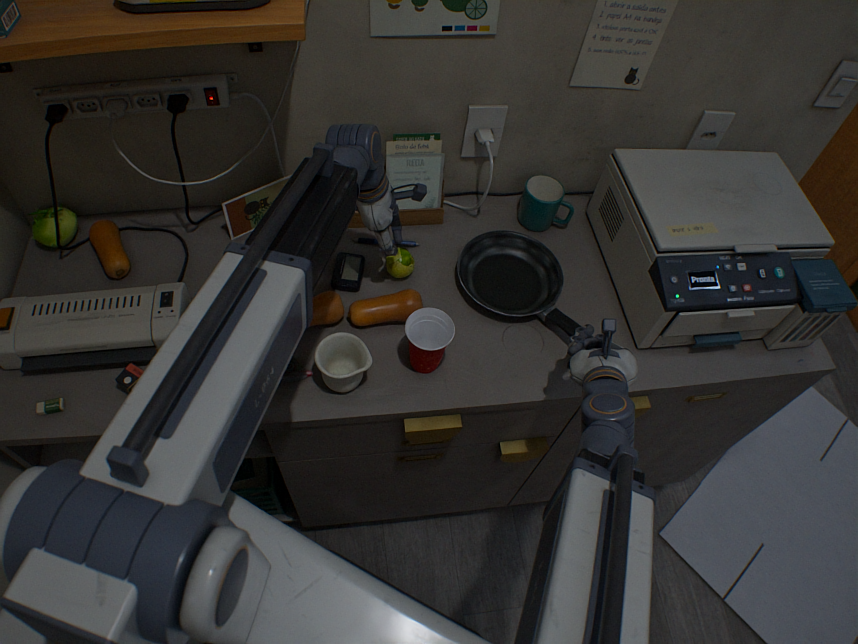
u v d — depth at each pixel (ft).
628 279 3.529
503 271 3.734
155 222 3.778
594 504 1.681
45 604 1.073
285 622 1.628
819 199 7.515
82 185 3.570
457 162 3.867
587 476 1.776
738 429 4.319
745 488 5.717
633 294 3.479
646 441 4.205
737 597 5.096
